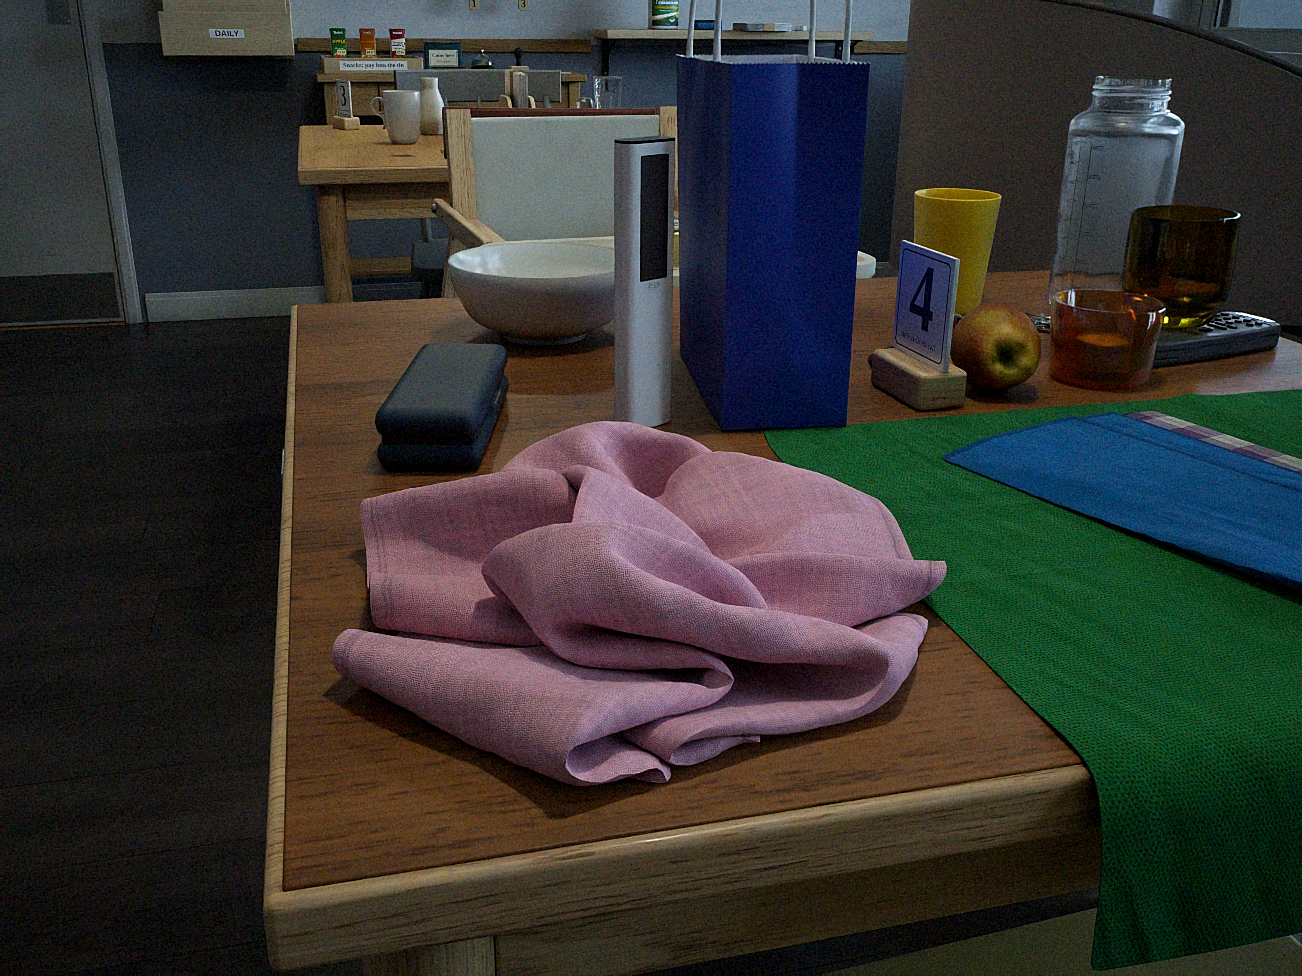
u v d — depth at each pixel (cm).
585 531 45.7
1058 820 42.5
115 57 373.5
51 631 203.3
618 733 42.7
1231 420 77.9
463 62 400.2
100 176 383.1
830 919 46.8
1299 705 45.7
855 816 40.0
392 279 419.4
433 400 68.8
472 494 55.5
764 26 398.3
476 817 39.2
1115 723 44.4
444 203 160.6
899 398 81.9
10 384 335.0
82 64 370.8
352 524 61.4
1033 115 181.5
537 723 40.5
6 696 184.0
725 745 42.4
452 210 155.1
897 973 71.5
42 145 375.8
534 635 49.2
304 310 104.7
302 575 55.8
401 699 43.9
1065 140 179.9
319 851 37.6
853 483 67.3
